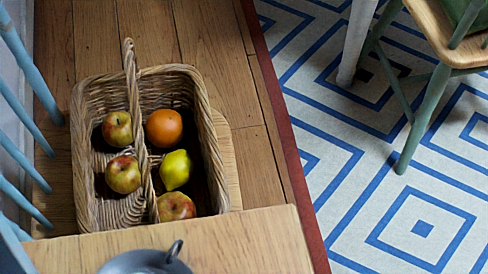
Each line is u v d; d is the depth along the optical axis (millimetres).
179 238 652
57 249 639
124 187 1107
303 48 1977
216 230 659
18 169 1564
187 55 1950
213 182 1114
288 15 2056
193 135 1235
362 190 1697
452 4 1390
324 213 1654
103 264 632
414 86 1910
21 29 1837
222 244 651
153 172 1183
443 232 1633
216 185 1056
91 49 1951
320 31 2021
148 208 929
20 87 1713
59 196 1155
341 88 1893
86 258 635
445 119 1844
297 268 638
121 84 1179
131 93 932
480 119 1849
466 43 1410
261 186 1700
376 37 1784
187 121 1250
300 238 658
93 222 1063
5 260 514
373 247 1602
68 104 1829
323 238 1613
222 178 1044
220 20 2039
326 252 1591
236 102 1855
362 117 1836
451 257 1592
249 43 1988
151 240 650
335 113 1840
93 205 1098
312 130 1802
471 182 1723
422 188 1707
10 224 895
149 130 1169
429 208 1673
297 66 1934
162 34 1996
